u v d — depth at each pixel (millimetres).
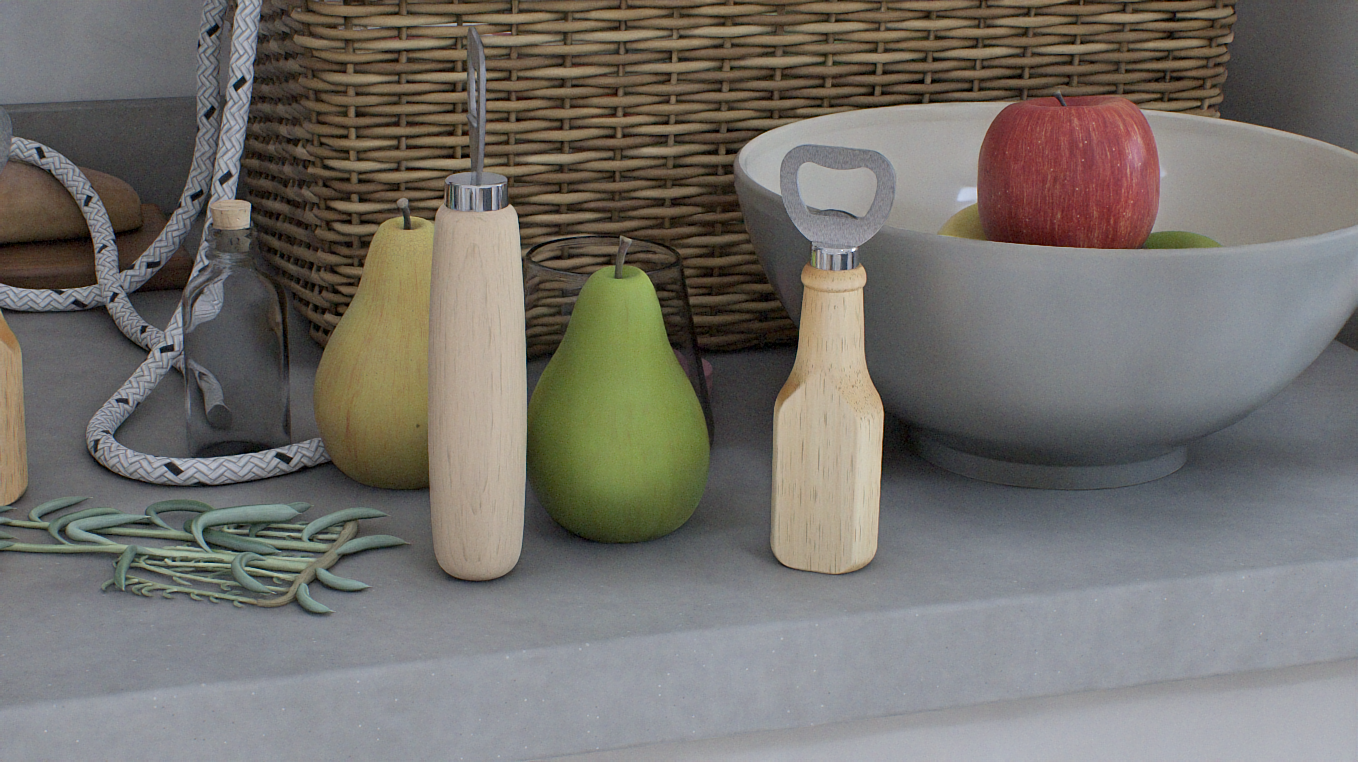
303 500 984
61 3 1364
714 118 1124
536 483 940
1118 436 972
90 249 1261
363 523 962
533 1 1085
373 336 971
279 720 835
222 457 997
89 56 1376
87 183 1252
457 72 1085
